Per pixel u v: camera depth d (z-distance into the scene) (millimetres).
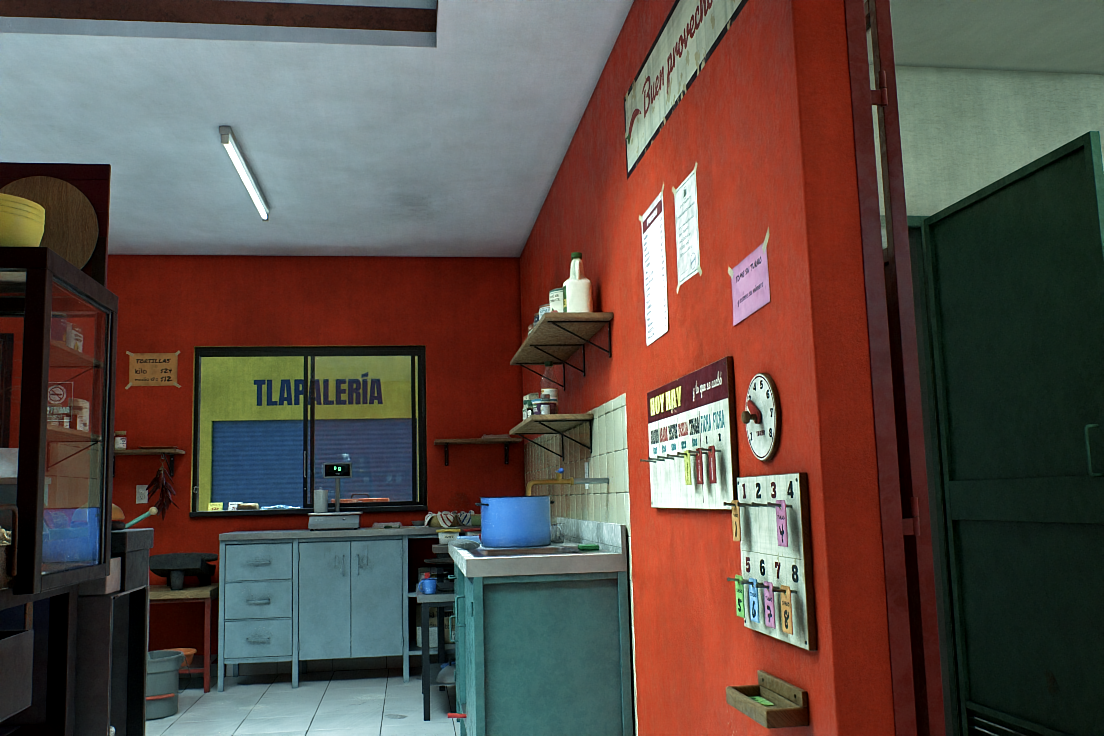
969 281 3477
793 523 1920
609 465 3764
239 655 5686
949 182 3835
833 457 1832
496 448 6595
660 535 3013
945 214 3593
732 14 2302
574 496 4576
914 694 1902
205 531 6261
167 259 6454
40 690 1462
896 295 1930
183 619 6172
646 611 3201
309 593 5786
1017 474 3214
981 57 3811
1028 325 3153
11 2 3412
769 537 2050
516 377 6679
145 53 3586
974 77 3913
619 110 3547
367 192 5278
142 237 6026
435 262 6705
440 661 5528
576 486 4519
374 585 5843
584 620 3394
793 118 1945
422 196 5374
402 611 6350
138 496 6227
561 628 3380
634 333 3340
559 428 4604
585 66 3804
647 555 3182
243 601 5728
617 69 3574
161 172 4867
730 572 2354
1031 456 3142
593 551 3568
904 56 3786
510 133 4482
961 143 3865
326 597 5794
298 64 3715
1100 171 2828
